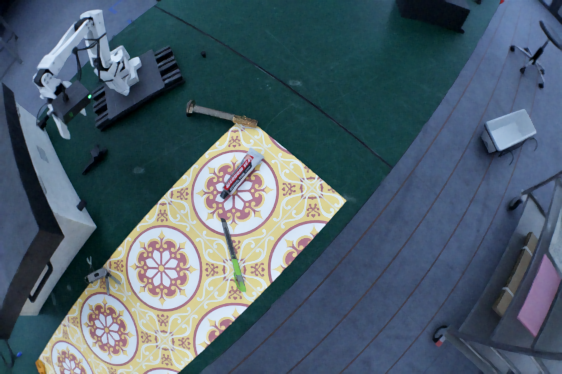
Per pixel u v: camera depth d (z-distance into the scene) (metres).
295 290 1.279
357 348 1.185
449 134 1.443
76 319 0.515
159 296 0.528
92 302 0.526
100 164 0.616
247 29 0.698
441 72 0.637
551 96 1.509
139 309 0.521
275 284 0.527
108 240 0.564
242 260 0.541
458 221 1.311
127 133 0.632
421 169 1.397
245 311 0.516
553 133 1.414
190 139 0.615
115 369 0.482
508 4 1.868
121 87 0.580
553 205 0.840
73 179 0.611
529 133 1.317
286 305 1.262
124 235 0.566
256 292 0.524
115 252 0.556
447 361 1.114
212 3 0.745
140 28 0.741
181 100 0.645
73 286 0.538
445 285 1.231
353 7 0.711
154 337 0.504
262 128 0.612
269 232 0.552
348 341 1.198
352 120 0.607
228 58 0.672
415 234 1.312
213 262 0.542
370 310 1.231
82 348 0.495
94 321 0.514
